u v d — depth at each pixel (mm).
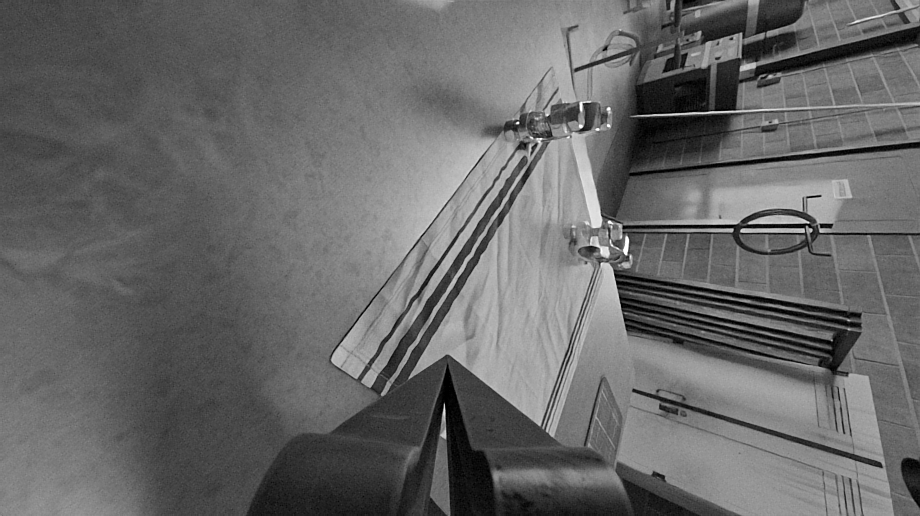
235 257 125
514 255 298
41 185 88
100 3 94
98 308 98
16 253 86
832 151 3139
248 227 128
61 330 93
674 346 2089
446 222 220
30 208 87
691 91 4051
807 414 1584
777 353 1924
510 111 277
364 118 166
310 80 143
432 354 219
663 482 1668
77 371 96
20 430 88
